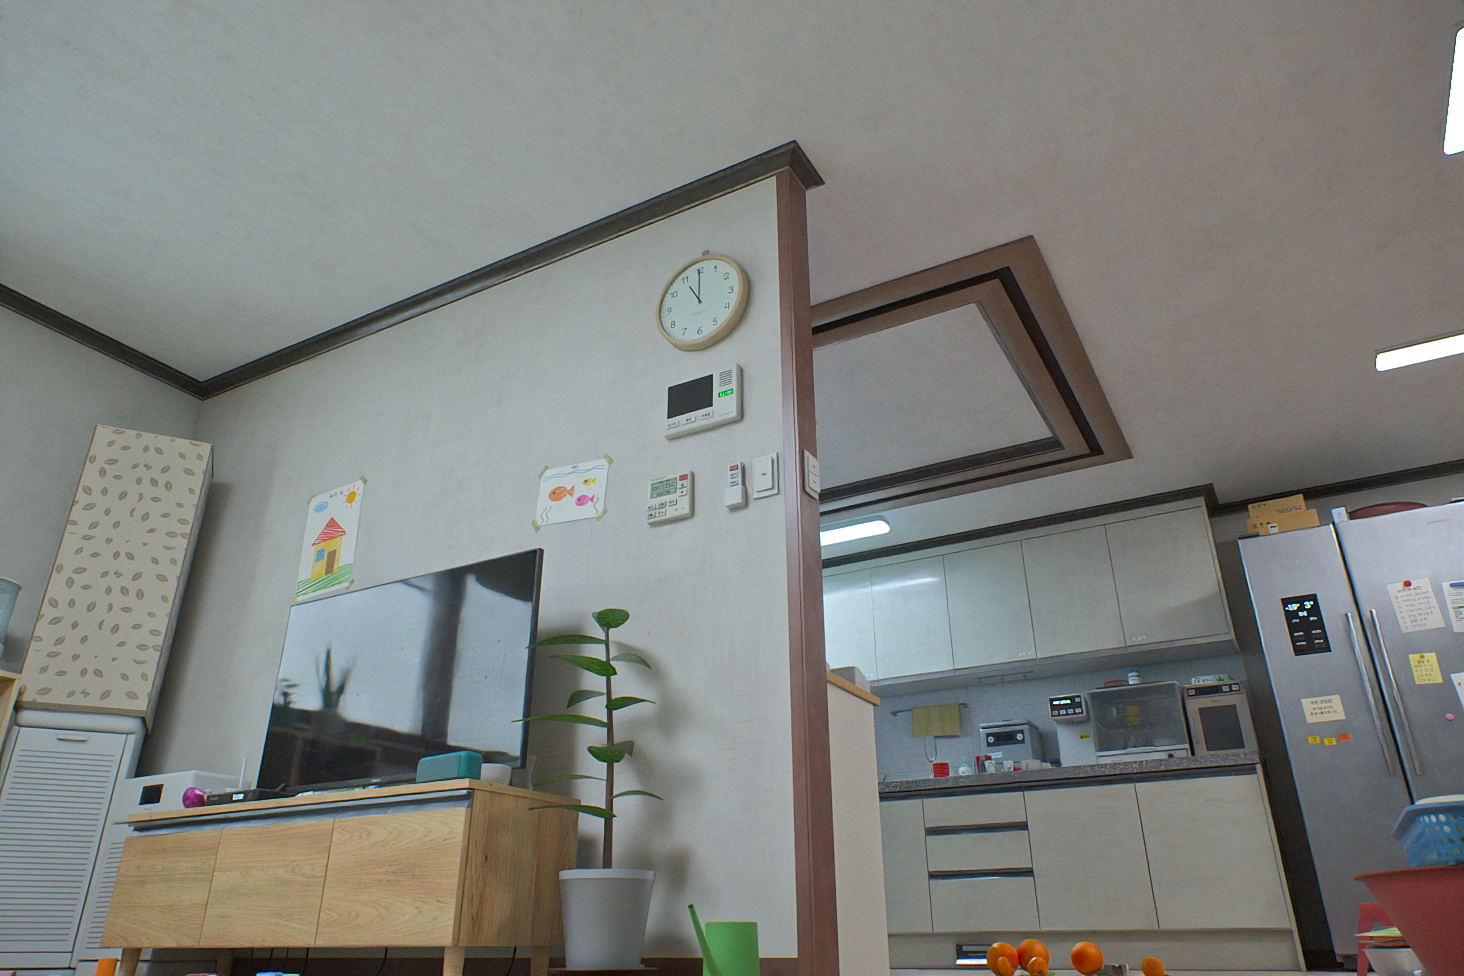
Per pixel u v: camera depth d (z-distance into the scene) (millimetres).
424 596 2725
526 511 2958
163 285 3521
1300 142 2918
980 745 5508
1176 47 2608
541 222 3225
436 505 3172
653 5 2485
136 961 2497
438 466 3240
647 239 3143
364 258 3389
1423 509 4193
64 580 3235
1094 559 5265
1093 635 5122
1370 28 2556
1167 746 4663
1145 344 3895
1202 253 3384
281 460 3707
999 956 3404
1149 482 5055
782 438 2587
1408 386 4197
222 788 2874
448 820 2078
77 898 2943
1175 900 4205
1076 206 3167
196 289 3544
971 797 4778
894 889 4798
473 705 2487
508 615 2542
